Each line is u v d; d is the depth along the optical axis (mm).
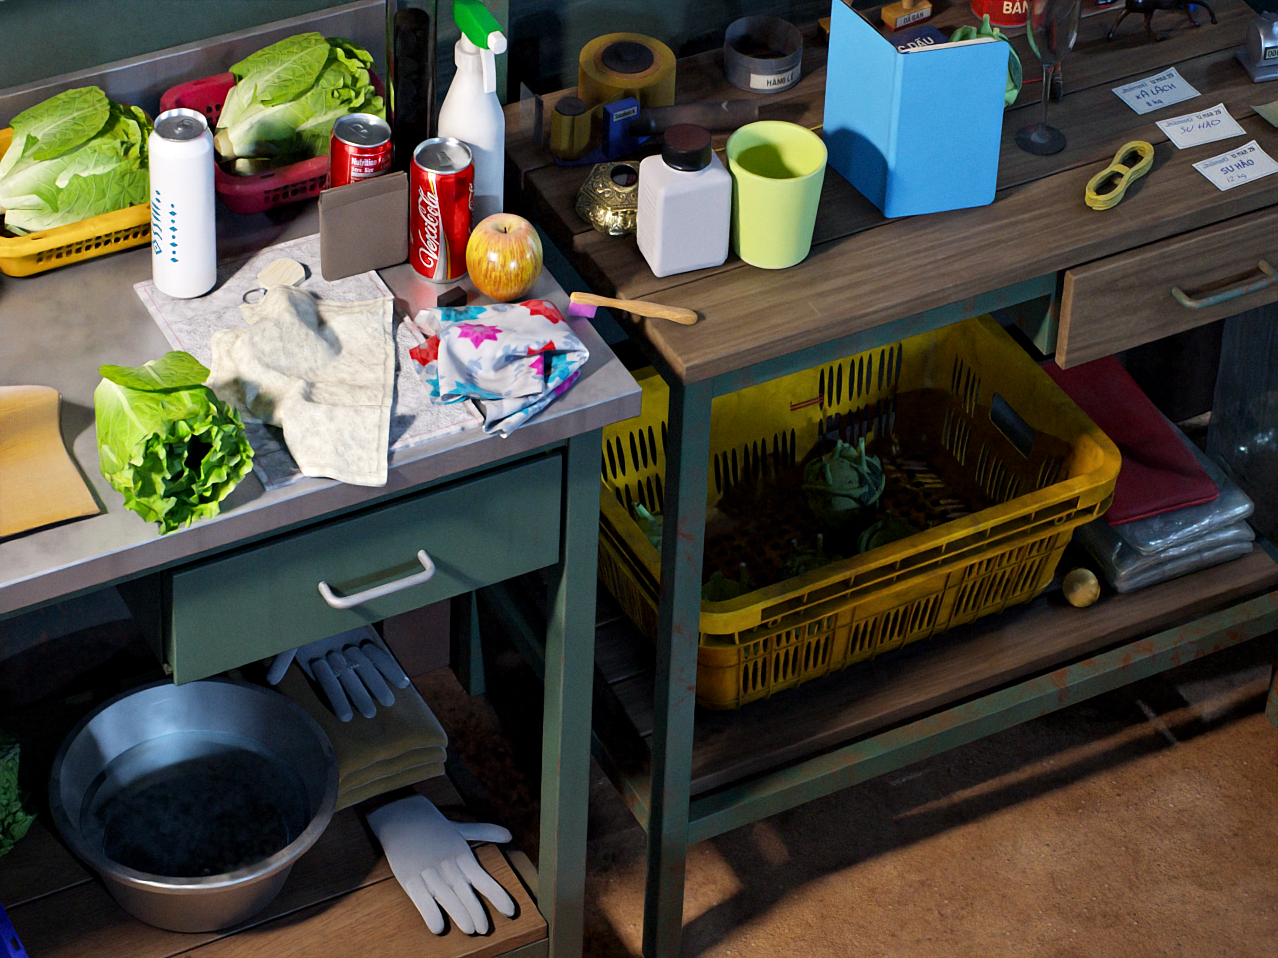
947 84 3976
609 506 4238
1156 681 4687
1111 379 4684
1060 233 4038
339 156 3799
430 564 3685
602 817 4447
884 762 4282
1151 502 4503
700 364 3829
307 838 3981
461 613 4563
